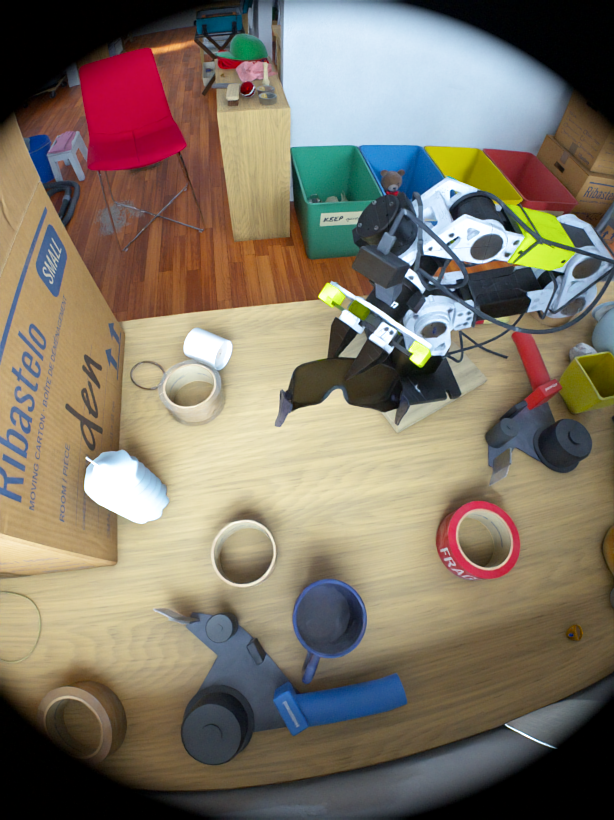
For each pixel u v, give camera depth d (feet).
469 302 1.590
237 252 6.056
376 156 6.130
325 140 5.872
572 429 1.813
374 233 1.262
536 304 1.594
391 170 6.395
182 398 1.993
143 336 2.177
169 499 1.736
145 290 5.586
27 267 1.174
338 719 1.246
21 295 1.128
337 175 6.339
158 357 2.111
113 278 5.692
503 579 1.622
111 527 1.592
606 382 1.968
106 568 1.574
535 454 1.909
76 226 6.314
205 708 1.214
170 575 1.579
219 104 4.445
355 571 1.623
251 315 2.286
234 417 1.953
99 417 1.657
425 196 1.330
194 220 6.431
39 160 6.565
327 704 1.260
